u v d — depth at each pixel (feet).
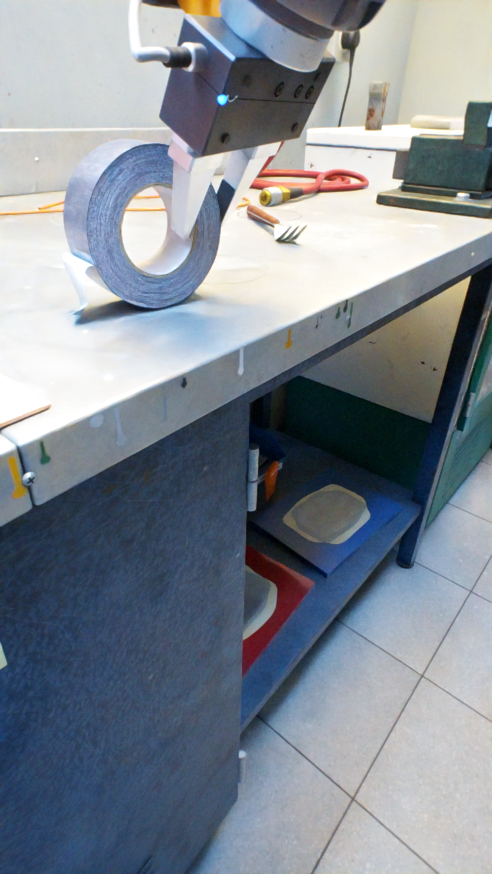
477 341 3.358
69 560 1.044
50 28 2.541
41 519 0.948
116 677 1.339
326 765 3.147
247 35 0.889
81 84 2.742
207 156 1.022
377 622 4.006
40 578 1.001
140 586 1.271
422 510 4.102
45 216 2.192
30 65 2.529
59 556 1.018
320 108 4.310
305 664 3.691
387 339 4.167
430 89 5.035
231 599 1.704
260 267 1.626
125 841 1.750
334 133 3.762
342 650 3.793
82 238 1.103
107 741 1.422
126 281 1.182
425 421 4.254
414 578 4.388
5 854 1.251
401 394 4.293
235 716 2.146
